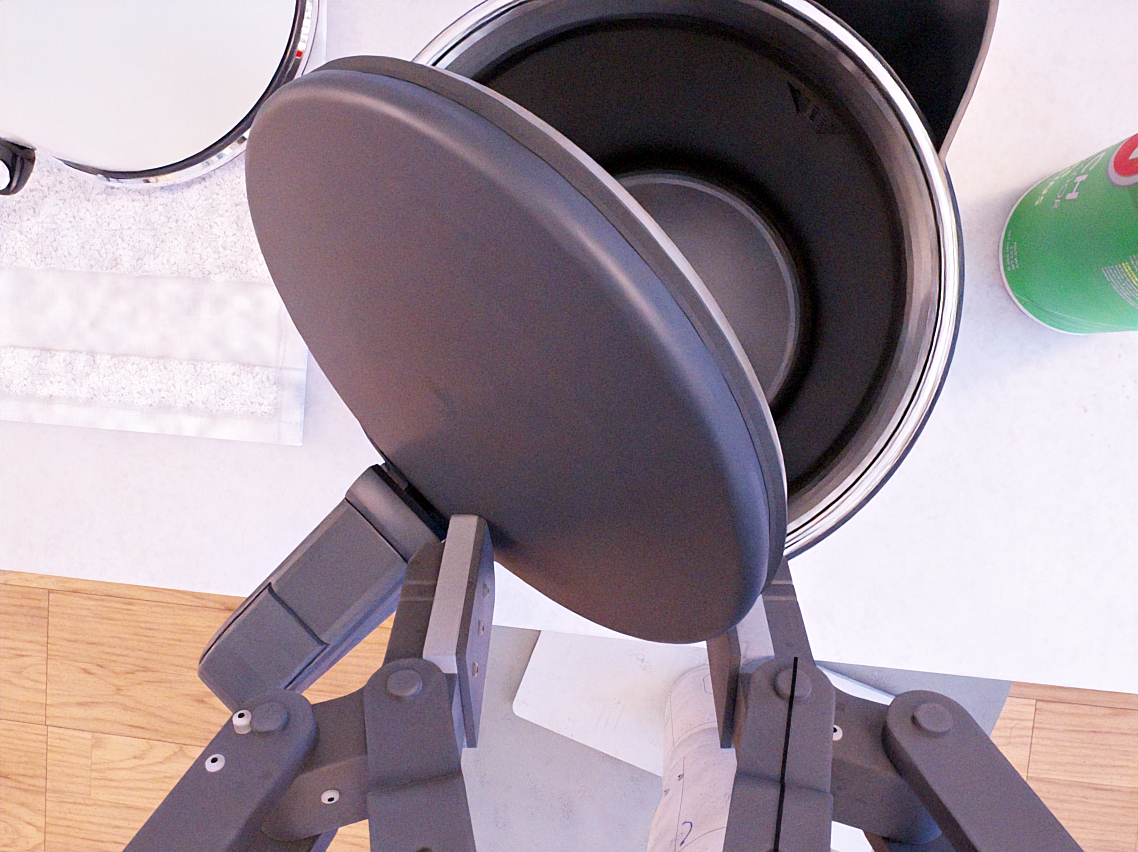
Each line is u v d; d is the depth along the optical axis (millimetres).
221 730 127
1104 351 364
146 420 408
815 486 186
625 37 195
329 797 130
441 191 106
